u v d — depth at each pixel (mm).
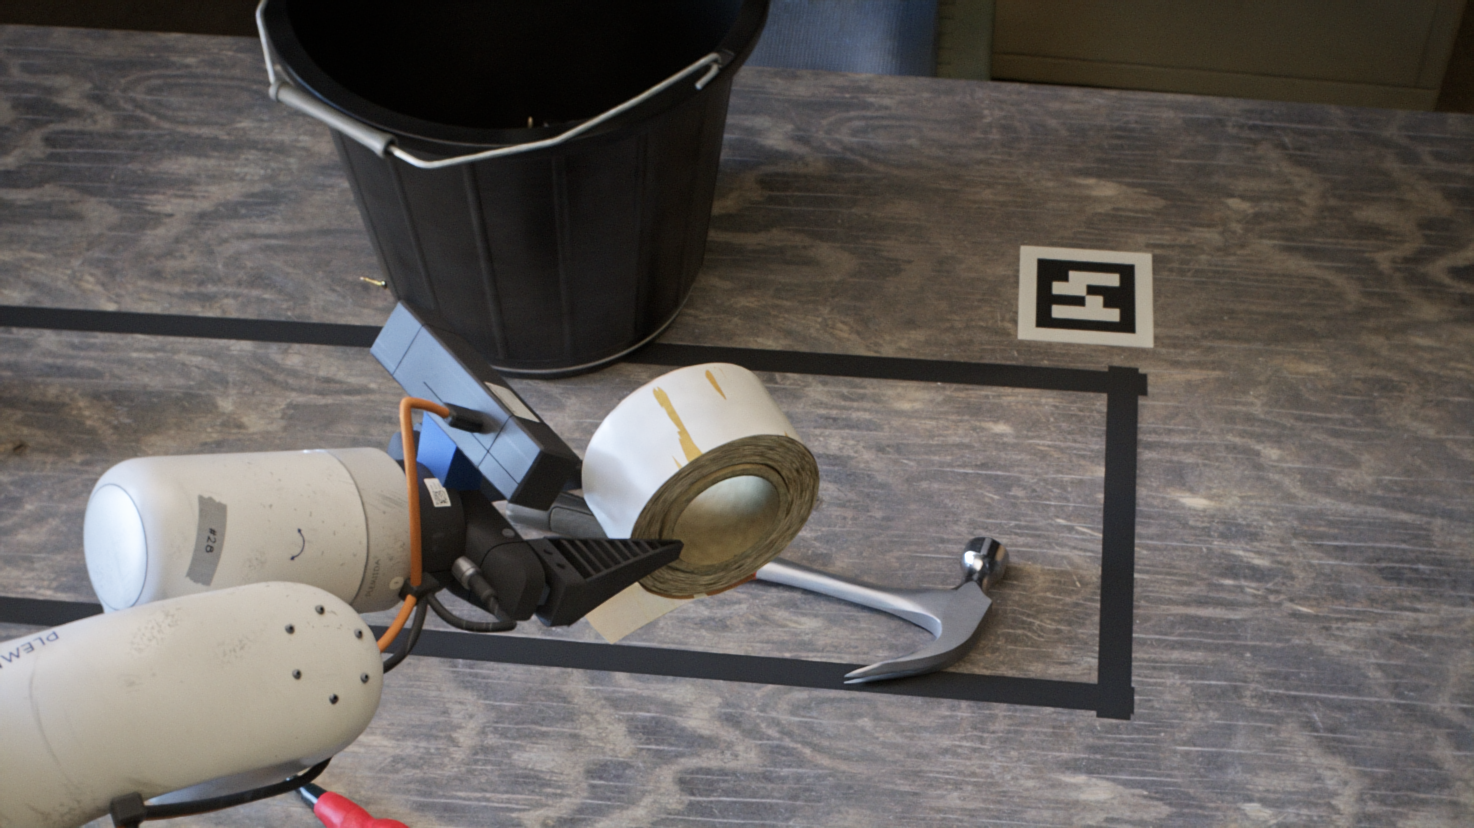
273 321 1729
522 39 1730
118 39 1906
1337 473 1651
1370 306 1742
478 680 1548
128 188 1808
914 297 1744
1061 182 1814
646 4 1683
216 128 1846
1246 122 1854
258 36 3174
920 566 1603
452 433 1053
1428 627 1576
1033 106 1863
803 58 2522
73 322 1728
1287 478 1648
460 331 1652
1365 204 1803
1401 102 2925
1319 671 1555
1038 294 1746
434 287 1618
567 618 1100
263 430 1669
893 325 1728
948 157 1829
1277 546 1614
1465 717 1535
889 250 1772
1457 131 1850
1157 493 1640
